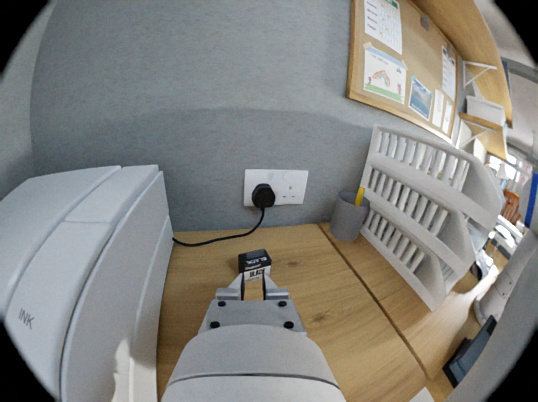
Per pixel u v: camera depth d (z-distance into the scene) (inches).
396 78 13.63
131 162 11.98
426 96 15.41
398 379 4.47
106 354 2.21
